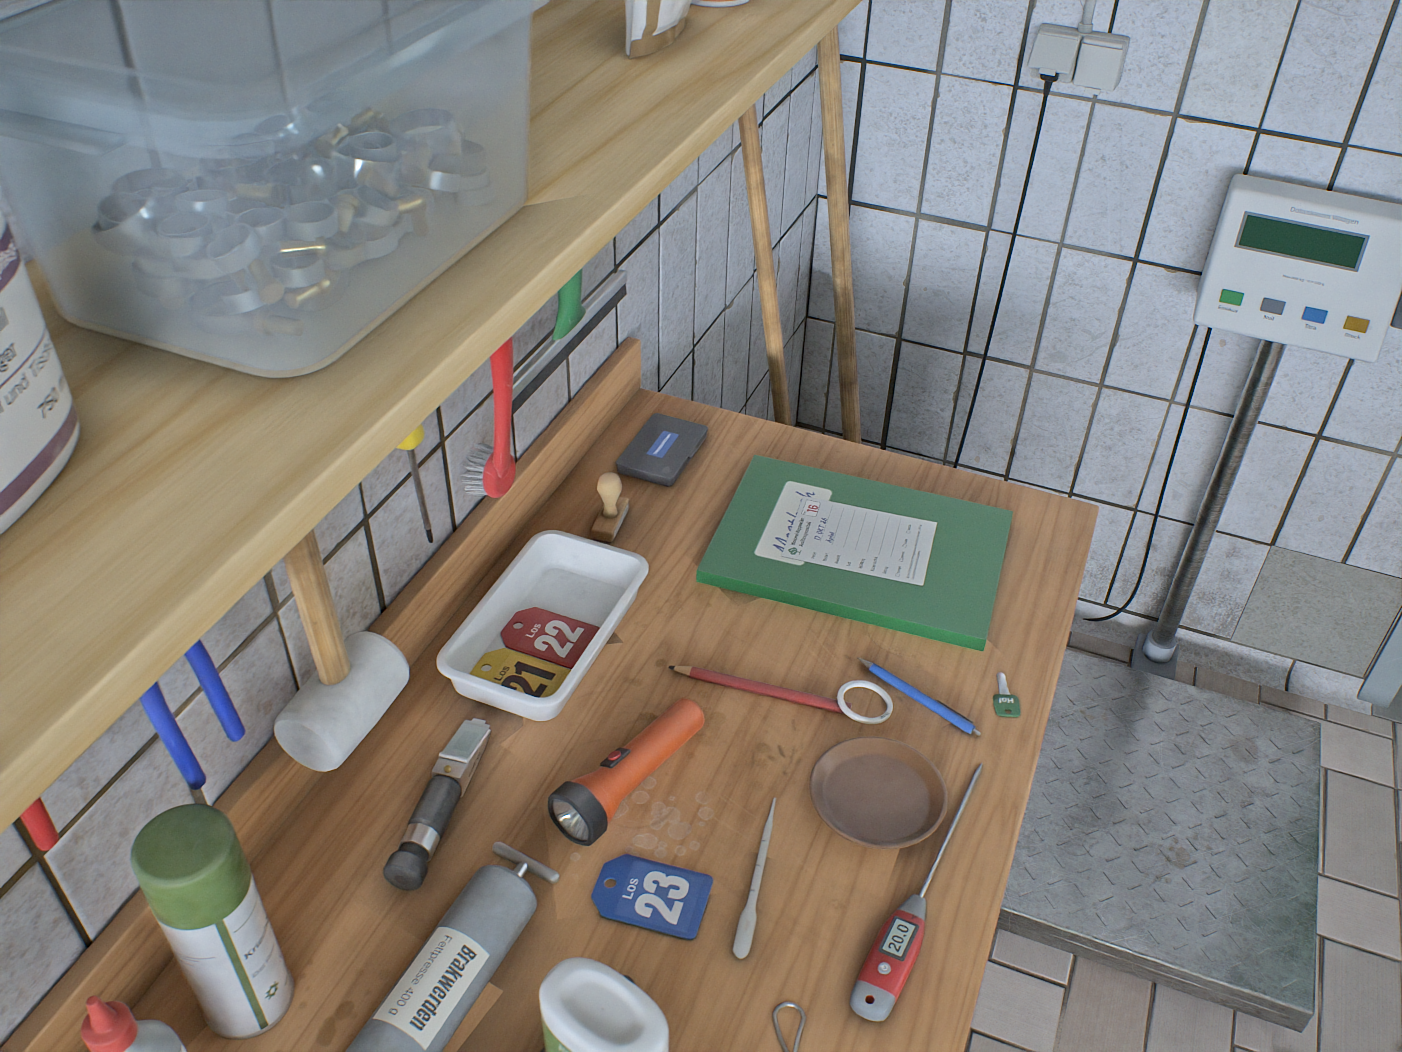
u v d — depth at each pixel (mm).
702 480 1378
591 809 972
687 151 779
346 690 938
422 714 1099
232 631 906
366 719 946
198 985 814
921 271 2163
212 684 798
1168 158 1883
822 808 1016
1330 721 2289
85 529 466
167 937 784
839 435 2451
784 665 1159
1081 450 2256
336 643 921
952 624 1186
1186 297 2004
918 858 995
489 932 878
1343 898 1985
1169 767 2083
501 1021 877
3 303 441
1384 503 2081
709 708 1115
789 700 1121
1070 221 2004
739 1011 888
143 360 559
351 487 518
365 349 571
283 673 985
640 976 907
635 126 789
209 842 759
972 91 1939
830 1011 890
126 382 545
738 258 1825
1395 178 1771
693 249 1631
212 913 764
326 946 918
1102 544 2360
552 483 1341
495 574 1247
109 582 443
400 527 1100
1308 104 1759
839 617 1212
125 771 836
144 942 866
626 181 723
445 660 1098
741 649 1174
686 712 1068
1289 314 1783
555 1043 679
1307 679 2354
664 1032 659
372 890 957
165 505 479
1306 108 1763
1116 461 2239
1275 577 2255
